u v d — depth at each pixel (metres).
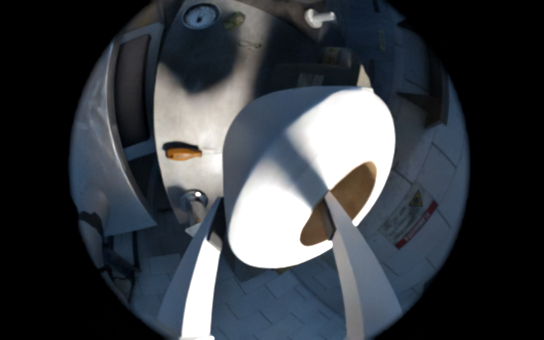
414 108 0.226
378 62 0.270
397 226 0.323
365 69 0.240
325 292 0.640
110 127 0.120
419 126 0.226
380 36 0.181
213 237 0.055
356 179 0.103
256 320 0.463
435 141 0.164
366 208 0.100
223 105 0.274
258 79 0.284
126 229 0.230
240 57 0.223
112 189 0.167
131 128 0.466
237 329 0.341
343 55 0.260
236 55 0.215
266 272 0.932
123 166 0.193
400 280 0.193
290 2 0.143
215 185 0.385
